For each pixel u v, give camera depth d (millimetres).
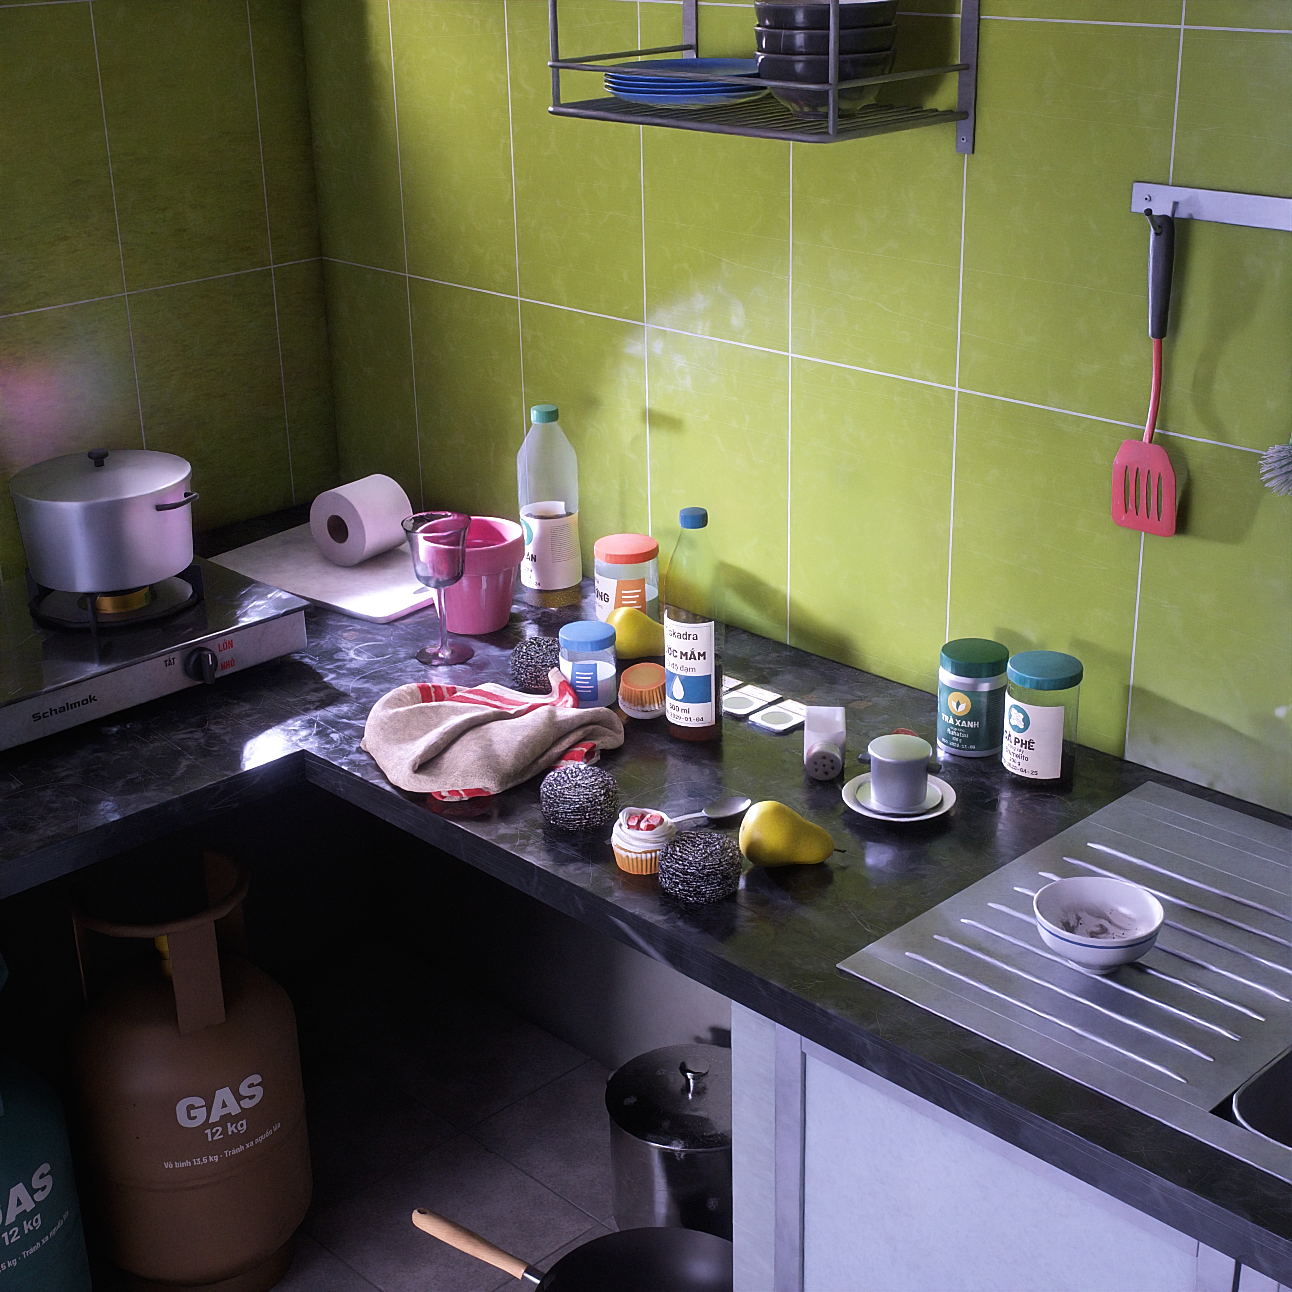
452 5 2630
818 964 1791
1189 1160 1513
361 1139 2913
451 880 3245
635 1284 2547
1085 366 2065
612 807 2055
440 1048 3130
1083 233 2021
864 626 2401
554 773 2076
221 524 3008
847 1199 1816
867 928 1848
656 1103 2619
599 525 2712
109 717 2348
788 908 1887
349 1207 2767
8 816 2110
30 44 2601
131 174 2752
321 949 3379
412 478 3002
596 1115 2954
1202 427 1984
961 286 2152
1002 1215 1673
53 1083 3058
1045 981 1741
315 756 2237
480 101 2644
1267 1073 1619
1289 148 1834
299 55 2892
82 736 2298
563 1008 3112
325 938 3379
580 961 3042
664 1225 2615
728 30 2292
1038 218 2056
